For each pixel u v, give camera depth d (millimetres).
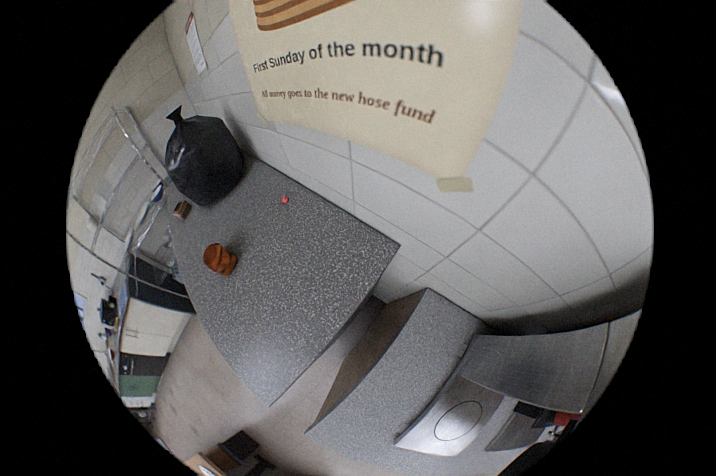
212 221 401
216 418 488
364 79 130
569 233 85
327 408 317
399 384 313
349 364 673
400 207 271
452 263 291
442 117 121
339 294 312
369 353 508
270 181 465
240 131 448
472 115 100
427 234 277
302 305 300
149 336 469
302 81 168
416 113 134
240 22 76
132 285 415
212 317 269
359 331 1155
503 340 233
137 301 408
